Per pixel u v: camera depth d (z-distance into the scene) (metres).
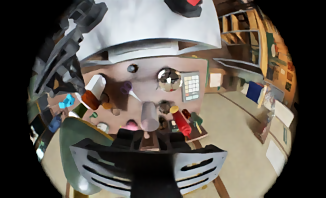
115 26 0.183
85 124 0.075
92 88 0.218
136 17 0.184
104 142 0.086
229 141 0.382
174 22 0.224
